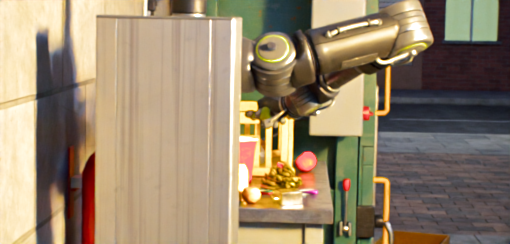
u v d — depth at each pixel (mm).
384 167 10022
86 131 2393
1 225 1730
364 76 3685
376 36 2049
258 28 3718
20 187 1842
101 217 1915
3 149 1731
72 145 2241
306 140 3743
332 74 2248
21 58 1829
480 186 8957
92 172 2173
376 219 3685
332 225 3765
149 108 1884
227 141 1868
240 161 2793
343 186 3642
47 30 2009
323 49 2026
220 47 1856
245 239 2487
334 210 3697
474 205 8015
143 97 1884
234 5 3716
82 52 2330
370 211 3685
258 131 3260
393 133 13113
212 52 1859
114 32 1882
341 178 3680
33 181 1930
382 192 8543
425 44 2085
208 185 1881
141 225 1905
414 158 10736
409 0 2077
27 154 1883
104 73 1891
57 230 2130
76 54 2269
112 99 1893
